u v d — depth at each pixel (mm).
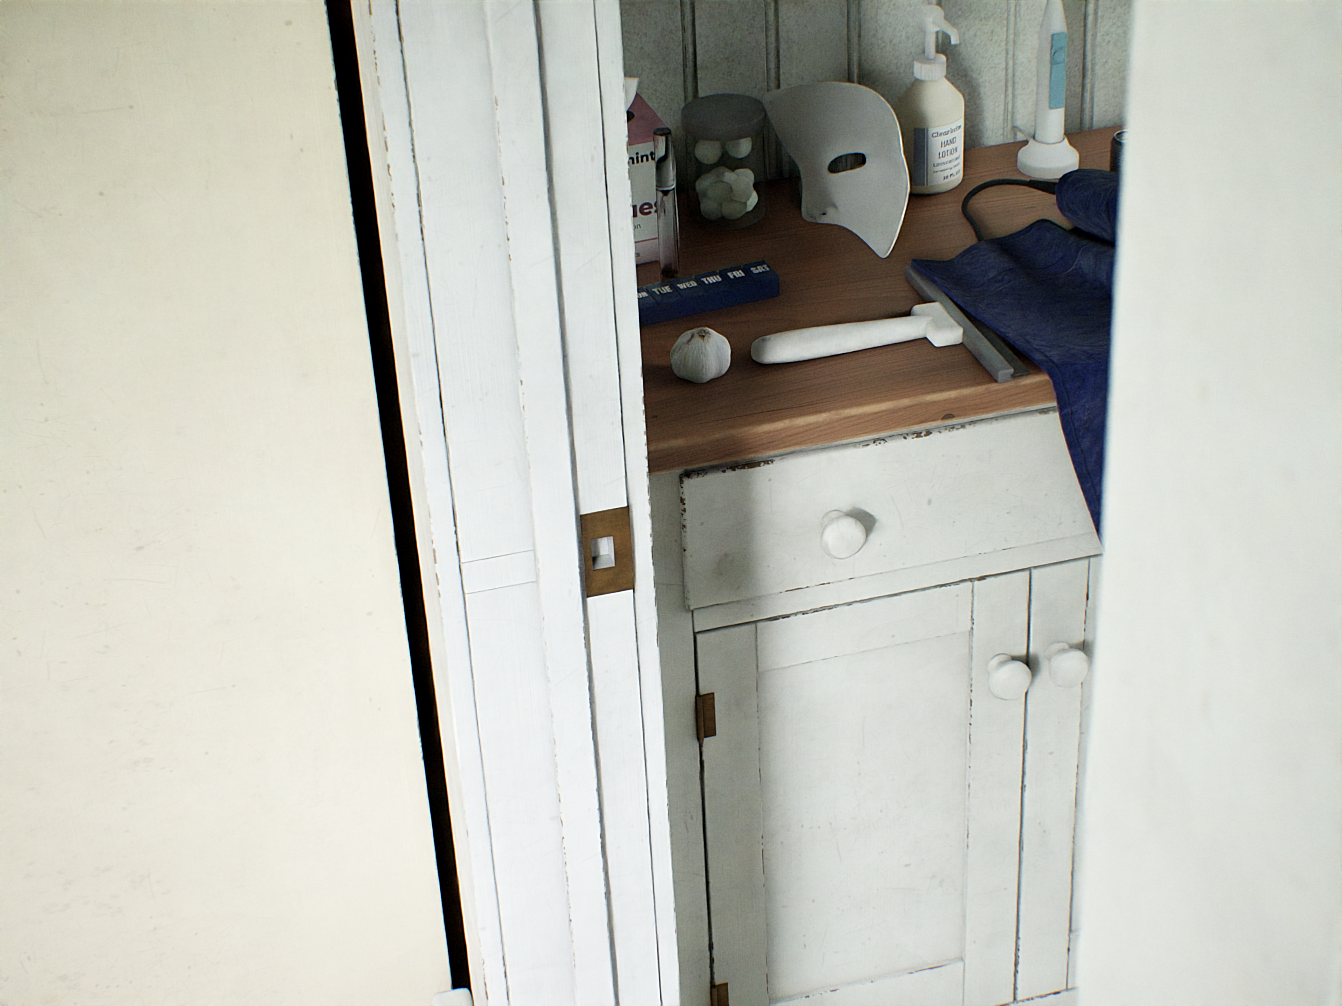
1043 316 2135
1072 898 2443
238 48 1700
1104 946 483
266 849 2062
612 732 1801
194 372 1818
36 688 1921
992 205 2344
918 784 2310
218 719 1982
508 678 1751
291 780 2032
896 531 2130
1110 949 480
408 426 1699
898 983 2429
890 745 2276
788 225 2327
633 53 2323
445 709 1808
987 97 2448
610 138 1562
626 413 1670
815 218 2313
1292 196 348
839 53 2380
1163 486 413
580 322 1619
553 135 1545
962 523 2145
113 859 2025
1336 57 329
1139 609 433
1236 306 373
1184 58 375
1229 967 422
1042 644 2253
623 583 1735
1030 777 2334
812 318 2167
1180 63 377
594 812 1822
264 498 1888
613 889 1880
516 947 1884
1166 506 413
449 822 2171
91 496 1848
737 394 2059
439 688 1826
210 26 1687
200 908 2075
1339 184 334
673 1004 1966
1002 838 2365
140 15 1670
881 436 2086
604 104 1549
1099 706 462
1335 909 376
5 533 1845
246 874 2069
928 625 2206
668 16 2313
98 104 1694
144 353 1800
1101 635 454
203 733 1985
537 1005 1921
